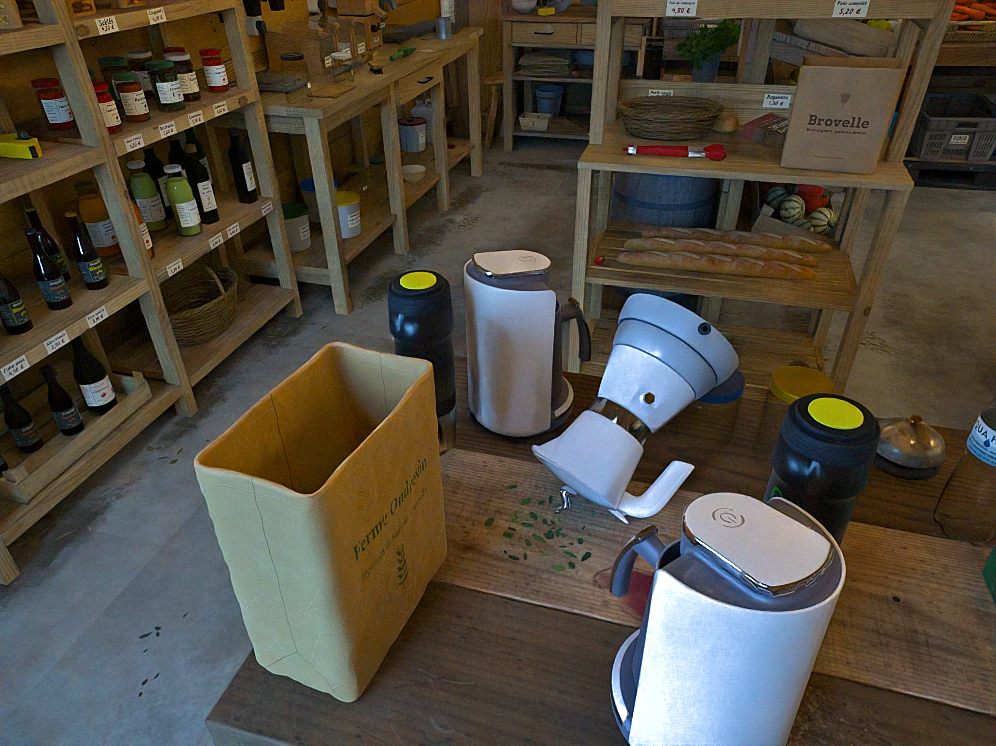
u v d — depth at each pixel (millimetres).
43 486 1961
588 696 632
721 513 498
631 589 726
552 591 726
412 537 661
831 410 579
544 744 597
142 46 2525
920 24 1854
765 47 2178
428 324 782
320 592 546
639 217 2620
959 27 3770
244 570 575
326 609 555
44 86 2015
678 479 803
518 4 4541
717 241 2278
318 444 676
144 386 2274
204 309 2521
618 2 1883
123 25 1972
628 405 775
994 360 2709
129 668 1673
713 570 470
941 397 2517
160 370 2469
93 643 1731
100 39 2358
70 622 1782
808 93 1790
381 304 3151
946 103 4499
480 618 700
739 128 2224
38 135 2050
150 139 2116
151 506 2113
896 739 600
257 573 571
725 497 513
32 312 2001
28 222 2185
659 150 1982
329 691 626
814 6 1771
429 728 610
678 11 1856
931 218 3874
